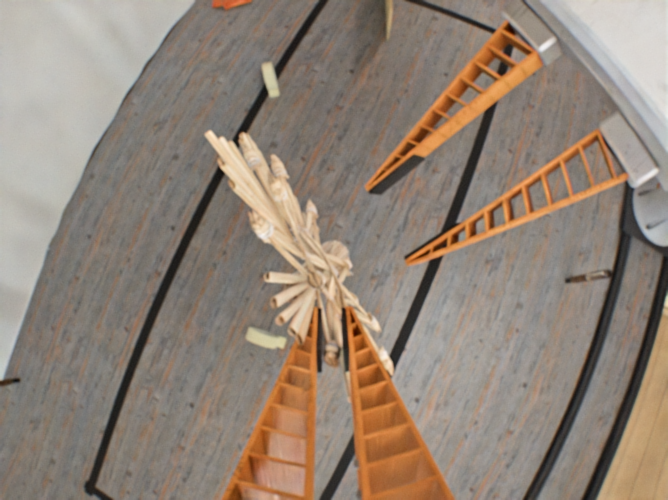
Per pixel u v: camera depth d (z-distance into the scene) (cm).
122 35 67.4
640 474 131.4
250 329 63.3
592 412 61.8
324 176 71.9
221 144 15.5
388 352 66.1
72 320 69.6
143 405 66.3
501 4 77.7
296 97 75.0
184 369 67.1
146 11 69.7
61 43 54.0
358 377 12.5
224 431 65.0
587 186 69.3
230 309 68.6
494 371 64.6
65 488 63.6
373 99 74.2
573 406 60.5
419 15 77.6
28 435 65.8
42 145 60.5
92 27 58.5
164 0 72.7
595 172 69.7
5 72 47.4
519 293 66.6
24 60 49.2
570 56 13.4
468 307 66.7
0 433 66.1
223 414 65.5
